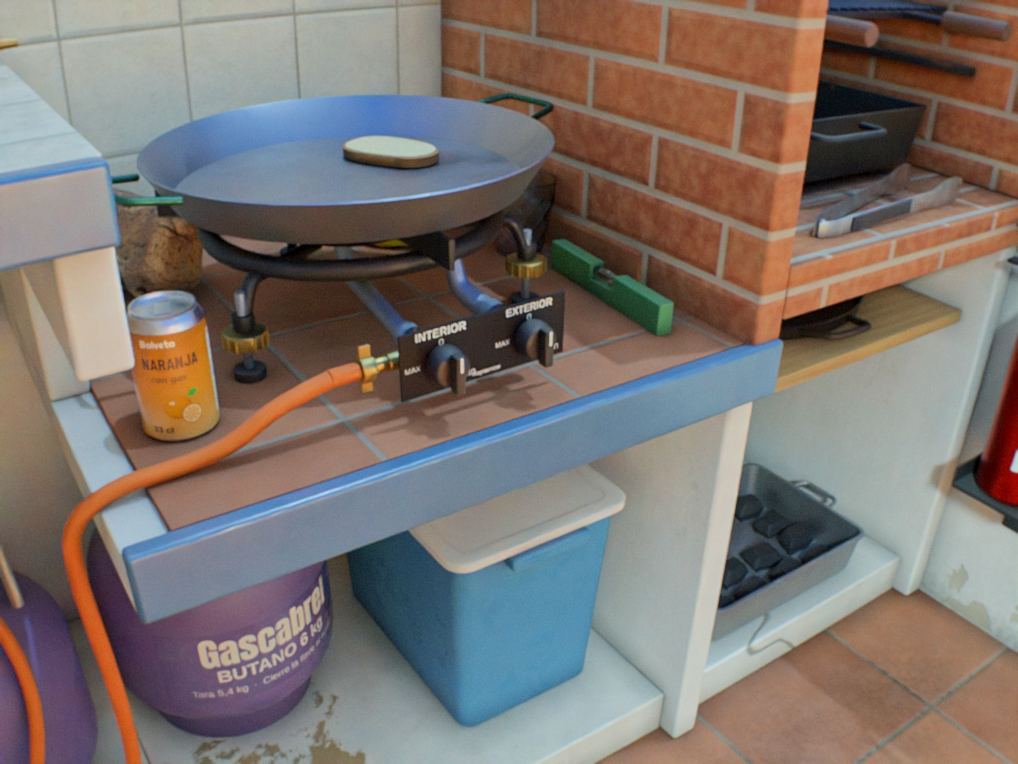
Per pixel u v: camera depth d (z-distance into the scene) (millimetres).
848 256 995
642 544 1226
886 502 1536
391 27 1255
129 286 1027
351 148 1015
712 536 1111
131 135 1124
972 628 1477
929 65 1240
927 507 1466
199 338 761
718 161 936
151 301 769
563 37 1083
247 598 1059
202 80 1144
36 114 654
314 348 948
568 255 1107
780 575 1446
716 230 965
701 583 1146
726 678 1356
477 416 833
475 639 1125
